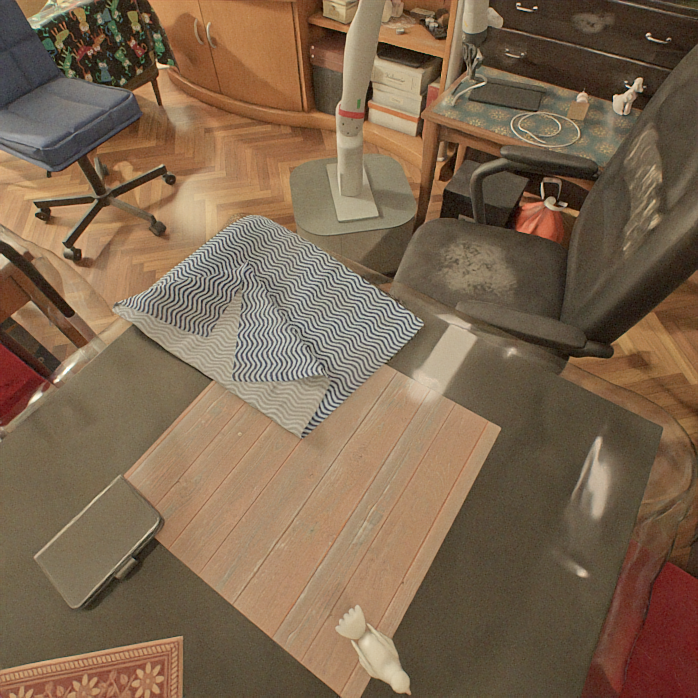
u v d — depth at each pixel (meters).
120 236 2.013
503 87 1.560
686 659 0.709
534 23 1.562
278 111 2.442
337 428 0.654
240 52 2.267
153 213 2.097
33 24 1.921
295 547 0.564
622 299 0.757
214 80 2.503
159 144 2.422
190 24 2.304
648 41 1.414
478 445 0.635
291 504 0.594
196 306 0.774
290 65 2.228
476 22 1.269
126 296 1.811
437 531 0.571
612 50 1.488
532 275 1.183
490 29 1.656
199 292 0.779
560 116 1.473
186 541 0.570
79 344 1.406
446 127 1.525
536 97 1.519
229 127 2.499
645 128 0.898
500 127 1.444
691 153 0.676
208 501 0.598
